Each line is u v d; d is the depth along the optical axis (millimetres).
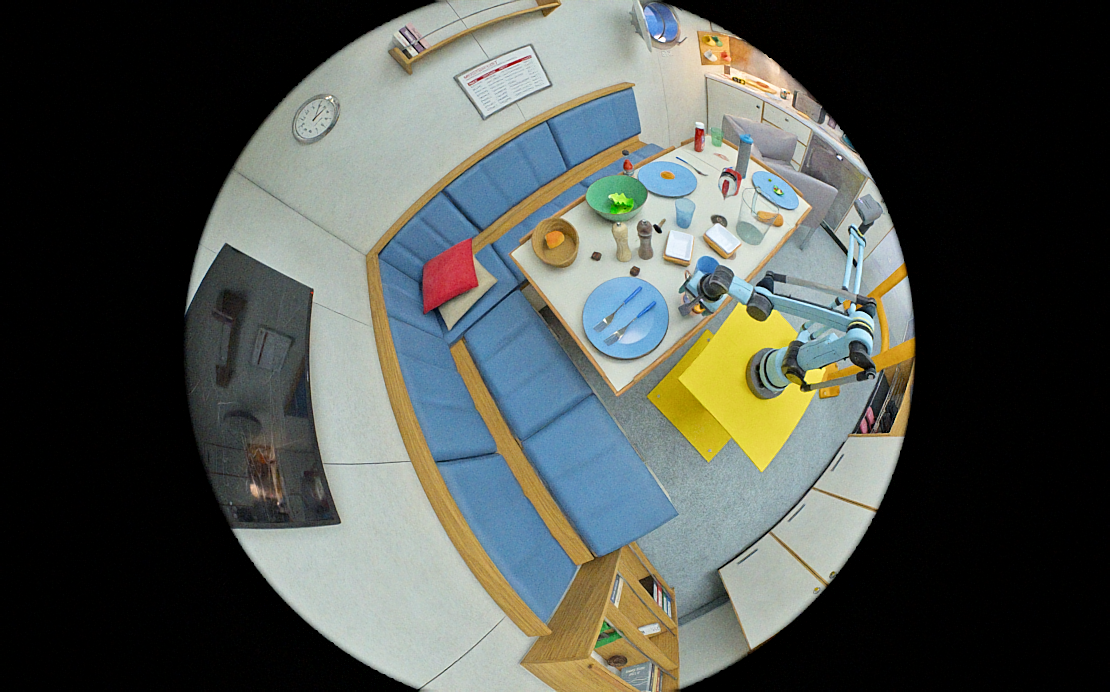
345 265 936
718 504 1066
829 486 597
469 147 1020
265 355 317
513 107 913
